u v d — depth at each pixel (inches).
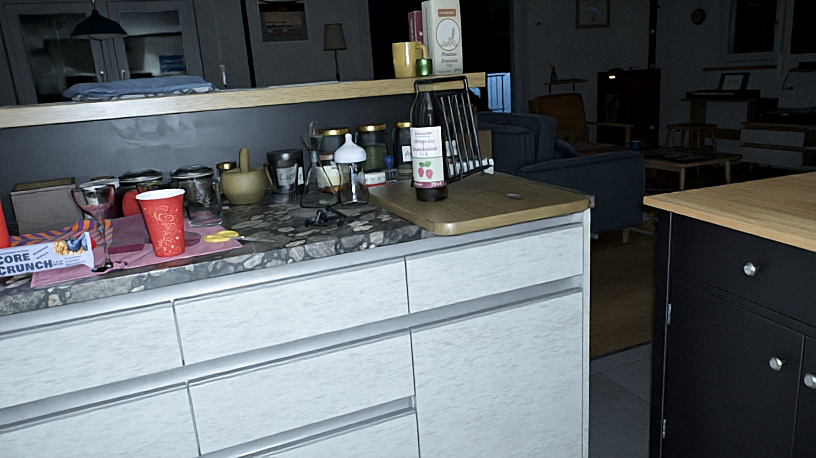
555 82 281.16
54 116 51.15
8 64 204.30
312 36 240.13
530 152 142.25
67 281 37.75
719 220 47.59
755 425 48.36
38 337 37.33
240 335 42.39
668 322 56.55
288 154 59.19
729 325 49.54
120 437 40.56
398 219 47.54
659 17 278.17
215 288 42.82
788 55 225.82
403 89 62.86
